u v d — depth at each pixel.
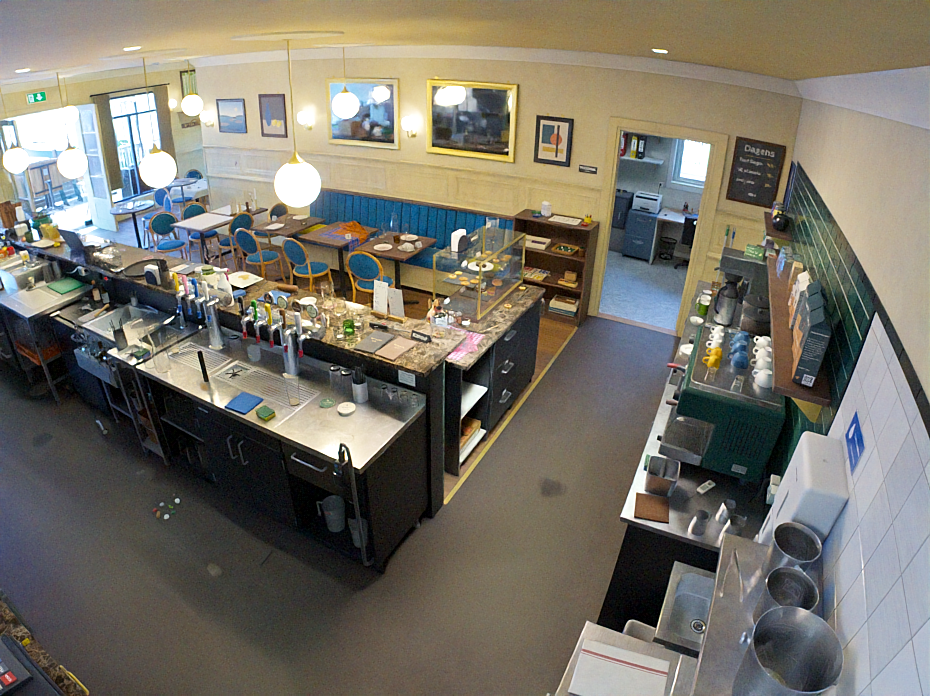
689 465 2.605
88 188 8.616
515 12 1.389
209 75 7.147
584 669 1.701
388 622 2.768
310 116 6.686
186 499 3.458
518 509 3.540
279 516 3.164
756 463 2.347
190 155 10.304
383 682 2.458
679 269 7.588
